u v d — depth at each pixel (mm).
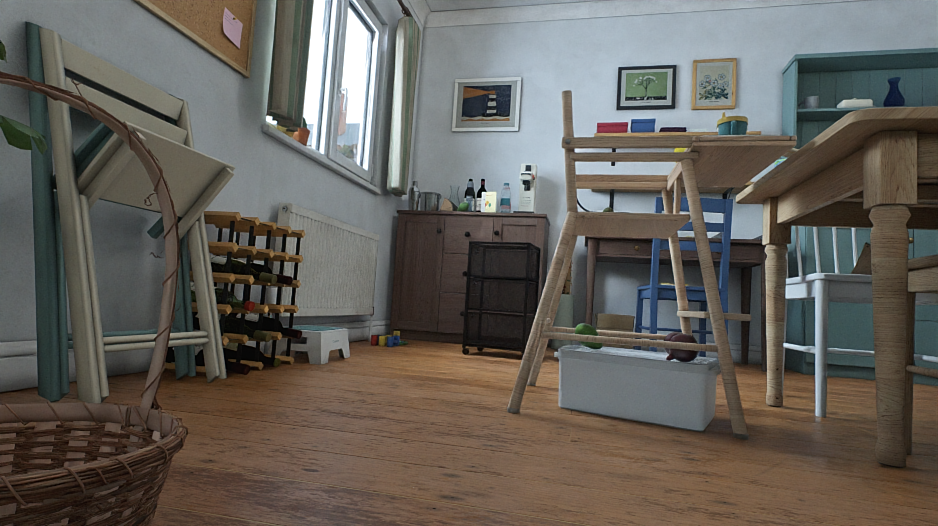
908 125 1121
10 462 605
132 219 1600
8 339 1277
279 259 1959
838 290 1677
